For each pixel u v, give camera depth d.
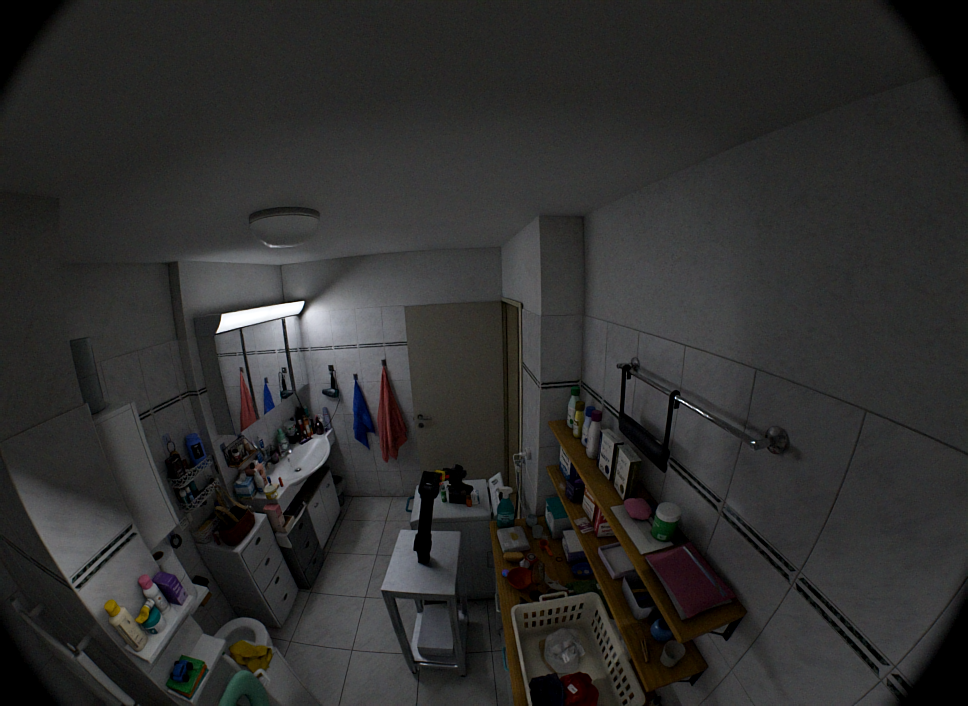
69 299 0.787
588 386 1.510
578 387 1.459
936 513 0.144
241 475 1.877
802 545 0.368
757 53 0.220
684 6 0.190
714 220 0.616
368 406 3.042
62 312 0.380
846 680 0.177
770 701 0.300
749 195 0.495
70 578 0.287
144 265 1.245
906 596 0.148
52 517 0.293
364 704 1.195
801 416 0.414
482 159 0.717
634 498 0.859
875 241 0.253
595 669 0.832
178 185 0.533
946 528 0.124
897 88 0.137
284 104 0.369
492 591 1.991
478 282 2.850
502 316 2.886
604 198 1.072
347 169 0.699
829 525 0.322
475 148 0.646
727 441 0.613
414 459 3.193
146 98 0.231
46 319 0.339
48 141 0.181
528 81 0.384
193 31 0.170
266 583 1.605
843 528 0.293
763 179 0.449
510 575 1.311
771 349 0.494
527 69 0.353
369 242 2.005
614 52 0.296
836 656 0.218
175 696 0.392
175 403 1.485
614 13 0.226
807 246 0.383
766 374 0.502
